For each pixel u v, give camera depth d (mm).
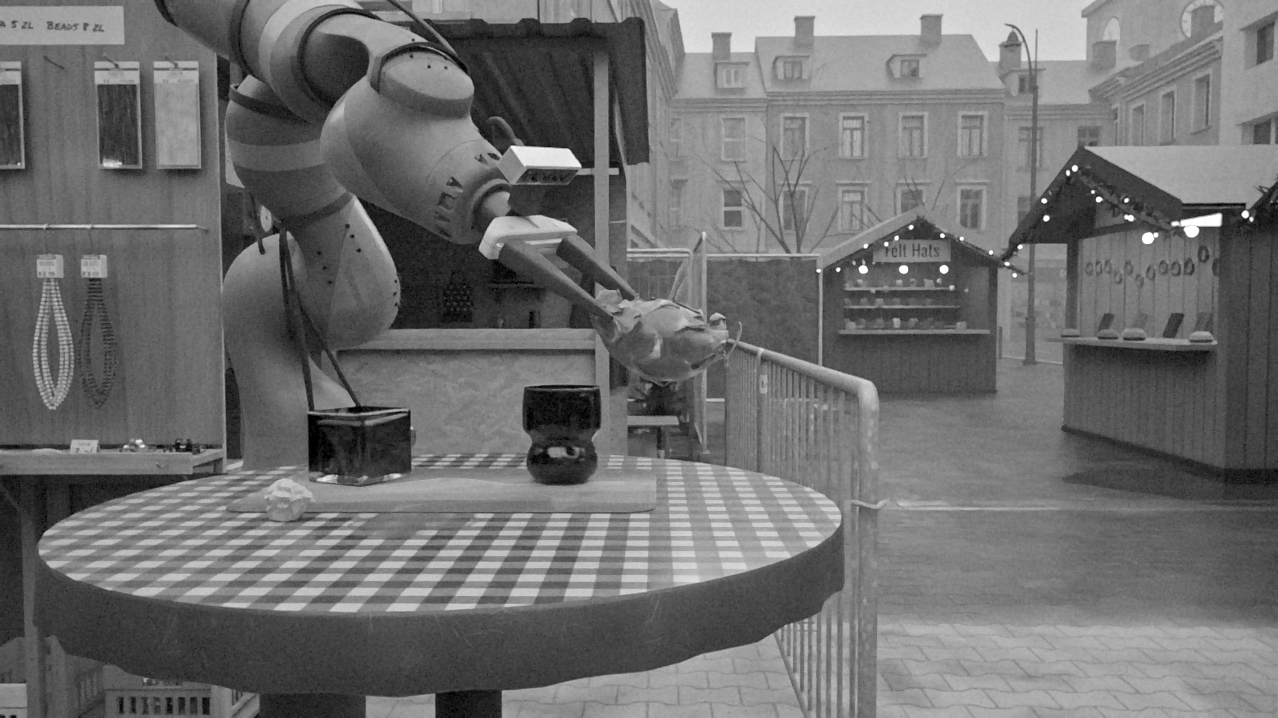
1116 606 4218
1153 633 3863
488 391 3815
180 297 2319
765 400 3849
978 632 3872
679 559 727
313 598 630
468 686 609
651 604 642
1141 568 4853
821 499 964
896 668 3476
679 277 9561
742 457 4855
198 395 2330
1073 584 4565
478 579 674
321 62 1030
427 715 3076
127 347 2328
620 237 5990
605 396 3753
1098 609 4174
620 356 885
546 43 3692
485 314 6035
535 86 4368
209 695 2463
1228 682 3351
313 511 906
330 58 1026
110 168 2286
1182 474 7716
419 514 893
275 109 1246
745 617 690
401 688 599
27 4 2294
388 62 935
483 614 606
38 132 2308
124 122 2275
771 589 710
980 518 6044
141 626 634
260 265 1361
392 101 933
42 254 2322
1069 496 6772
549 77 4291
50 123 2307
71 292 2325
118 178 2309
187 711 2467
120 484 2426
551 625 615
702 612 666
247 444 1398
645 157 6040
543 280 882
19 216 2319
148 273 2318
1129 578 4670
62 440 2343
